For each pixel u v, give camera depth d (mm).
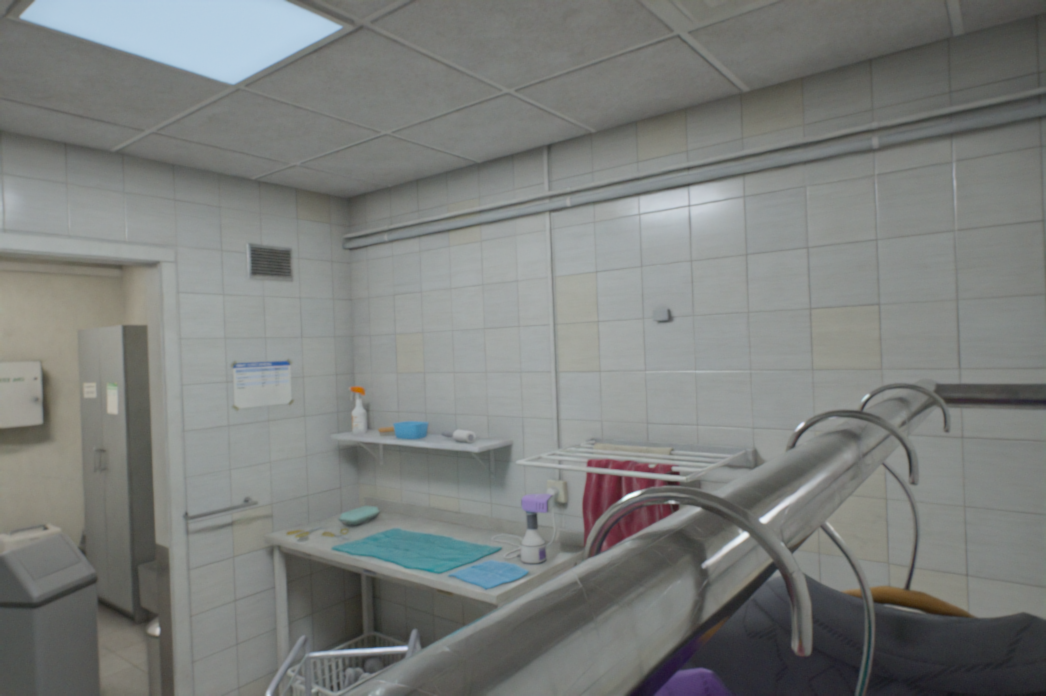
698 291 2348
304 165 2877
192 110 2210
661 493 144
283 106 2187
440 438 3011
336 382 3440
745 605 471
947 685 389
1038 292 1767
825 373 2098
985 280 1838
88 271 5080
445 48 1809
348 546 2767
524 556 2482
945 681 390
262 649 3064
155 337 2767
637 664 99
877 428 292
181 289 2813
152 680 2922
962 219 1867
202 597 2848
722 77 2081
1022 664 370
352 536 2943
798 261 2139
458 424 3079
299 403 3259
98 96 2048
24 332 4767
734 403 2279
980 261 1844
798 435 293
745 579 137
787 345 2167
